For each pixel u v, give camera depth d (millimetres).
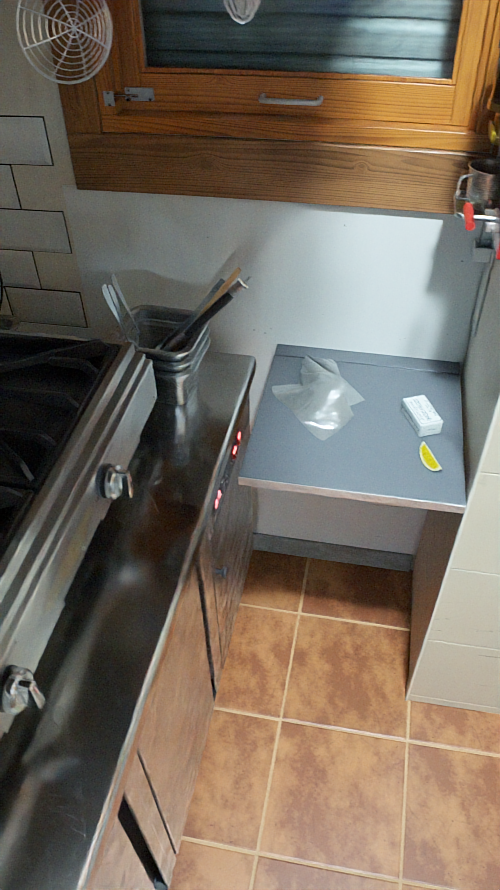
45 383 1195
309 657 1892
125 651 981
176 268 1519
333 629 1956
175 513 1173
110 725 899
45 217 1487
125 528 1150
